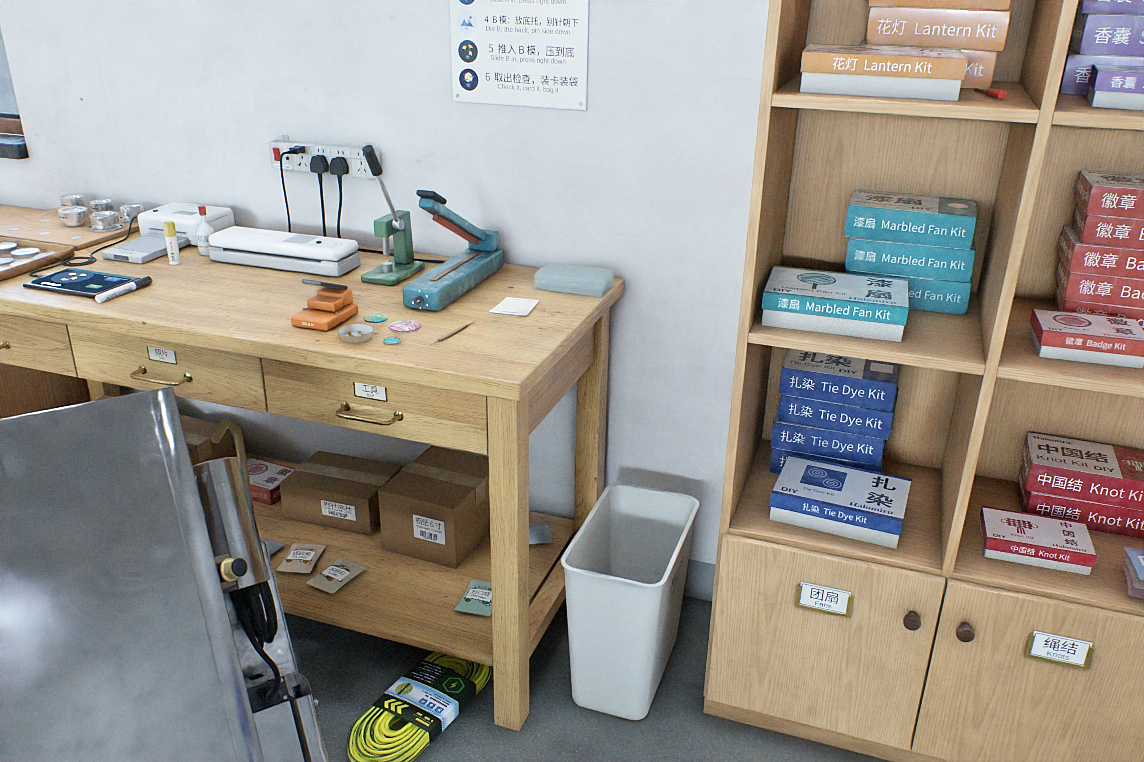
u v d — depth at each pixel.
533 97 1.968
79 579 1.228
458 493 2.119
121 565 1.253
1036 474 1.765
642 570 2.167
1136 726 1.615
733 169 1.892
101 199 2.397
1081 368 1.480
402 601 2.016
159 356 1.843
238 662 1.295
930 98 1.414
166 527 1.286
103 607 1.234
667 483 2.224
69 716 1.194
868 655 1.738
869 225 1.692
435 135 2.079
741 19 1.780
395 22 2.009
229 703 1.280
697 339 2.058
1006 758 1.724
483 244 2.053
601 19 1.865
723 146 1.881
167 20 2.192
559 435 2.272
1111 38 1.462
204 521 1.309
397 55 2.037
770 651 1.807
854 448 1.864
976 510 1.829
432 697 1.935
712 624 1.849
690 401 2.122
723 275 1.983
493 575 1.773
